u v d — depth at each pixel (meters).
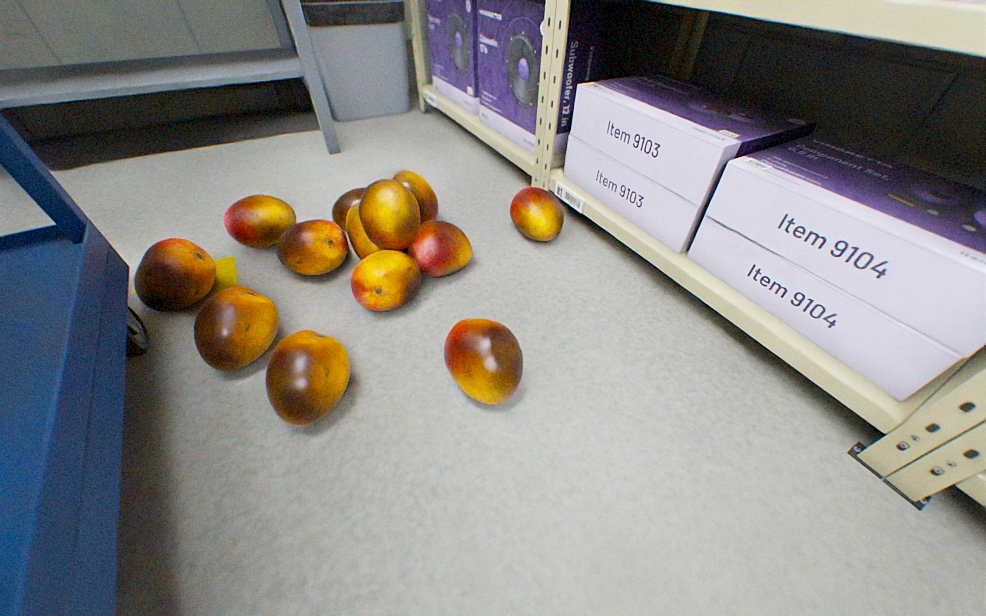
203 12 1.368
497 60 1.103
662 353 0.727
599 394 0.659
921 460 0.515
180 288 0.722
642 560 0.484
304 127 1.504
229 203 1.081
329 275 0.867
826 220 0.547
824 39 0.813
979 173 0.694
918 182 0.595
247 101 1.582
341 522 0.507
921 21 0.388
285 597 0.449
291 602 0.446
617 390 0.665
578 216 1.075
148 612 0.437
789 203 0.580
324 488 0.538
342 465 0.561
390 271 0.719
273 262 0.896
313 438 0.590
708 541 0.502
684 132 0.681
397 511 0.519
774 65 0.905
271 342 0.683
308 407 0.548
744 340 0.756
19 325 0.475
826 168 0.624
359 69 1.454
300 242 0.777
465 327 0.605
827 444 0.603
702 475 0.563
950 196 0.563
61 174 1.181
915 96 0.729
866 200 0.549
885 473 0.559
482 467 0.564
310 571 0.468
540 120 0.973
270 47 1.516
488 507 0.525
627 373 0.692
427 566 0.475
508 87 1.106
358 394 0.648
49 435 0.350
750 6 0.508
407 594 0.454
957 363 0.596
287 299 0.808
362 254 0.840
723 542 0.501
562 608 0.448
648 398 0.655
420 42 1.506
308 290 0.830
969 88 0.671
